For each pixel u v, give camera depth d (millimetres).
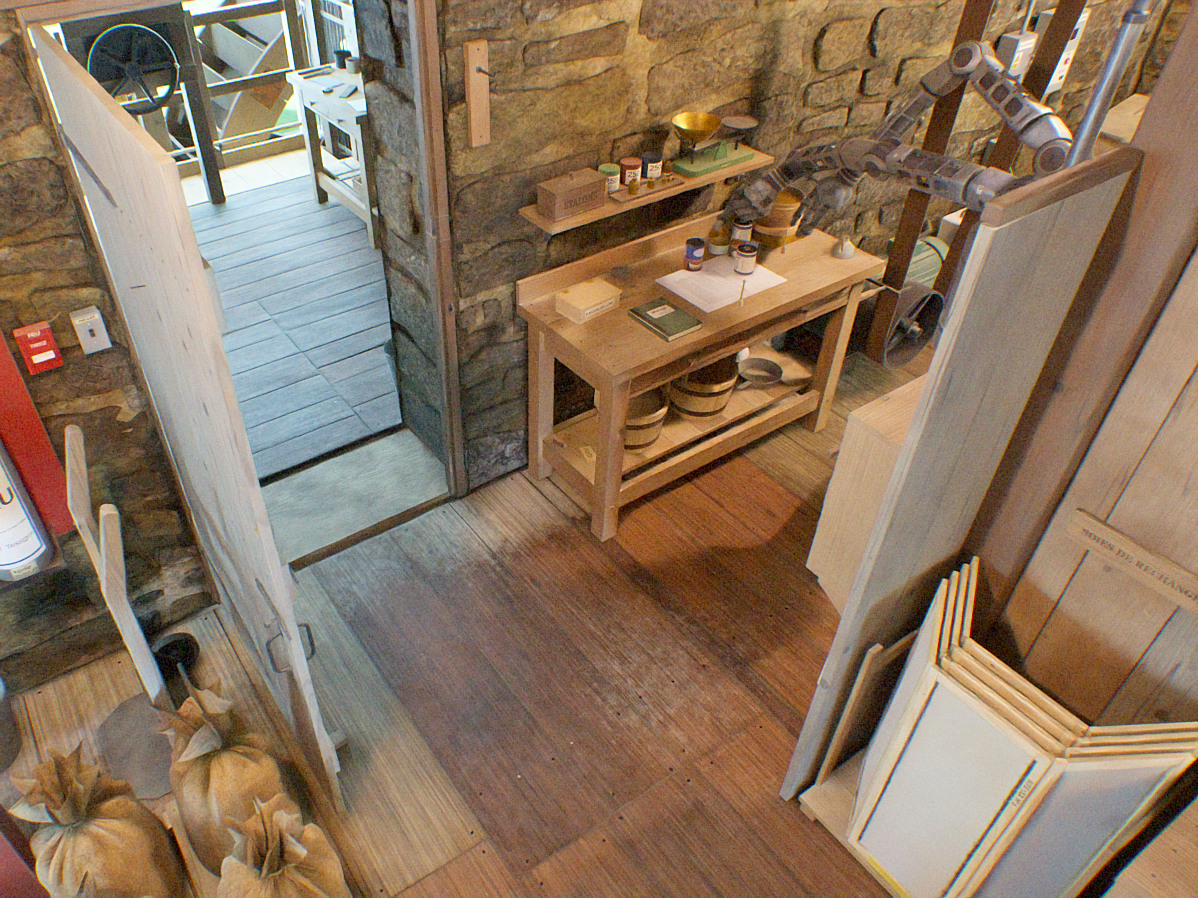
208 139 5904
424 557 3528
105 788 2251
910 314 4076
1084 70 4713
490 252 3175
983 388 1815
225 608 3356
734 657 3118
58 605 2979
